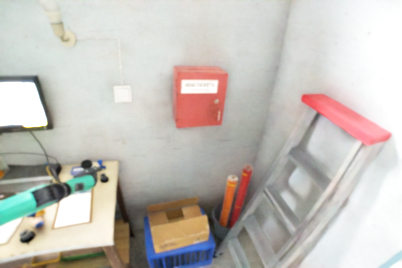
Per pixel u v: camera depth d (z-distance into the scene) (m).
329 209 0.676
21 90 0.723
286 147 0.900
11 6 0.634
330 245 0.828
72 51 0.778
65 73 0.814
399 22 0.511
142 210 1.434
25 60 0.729
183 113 0.961
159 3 0.794
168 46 0.911
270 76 1.167
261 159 1.429
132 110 1.023
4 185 0.789
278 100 1.184
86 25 0.744
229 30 0.955
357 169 0.604
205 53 0.984
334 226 0.811
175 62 0.963
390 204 0.575
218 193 1.582
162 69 0.962
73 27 0.731
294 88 1.035
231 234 1.214
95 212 0.807
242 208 1.588
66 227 0.715
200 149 1.296
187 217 1.255
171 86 1.023
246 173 1.248
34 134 0.900
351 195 0.729
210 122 1.034
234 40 0.990
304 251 1.004
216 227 1.490
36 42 0.711
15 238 0.642
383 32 0.555
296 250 0.774
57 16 0.609
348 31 0.674
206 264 1.336
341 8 0.684
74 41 0.750
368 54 0.613
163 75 0.979
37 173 0.883
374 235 0.627
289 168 1.129
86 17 0.728
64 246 0.647
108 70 0.878
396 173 0.556
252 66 1.099
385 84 0.571
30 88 0.731
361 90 0.660
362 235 0.673
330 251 0.827
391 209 0.572
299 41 0.947
